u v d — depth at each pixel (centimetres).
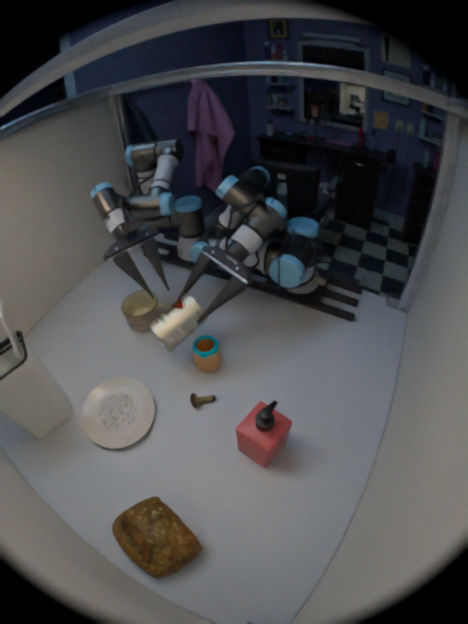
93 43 11.5
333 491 52.8
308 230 76.5
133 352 82.1
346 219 286.0
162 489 55.9
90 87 116.1
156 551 39.7
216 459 60.5
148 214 74.2
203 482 57.0
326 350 78.2
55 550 30.7
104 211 65.2
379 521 33.3
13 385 50.4
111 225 65.4
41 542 29.6
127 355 81.5
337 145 239.3
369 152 224.5
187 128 207.7
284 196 190.4
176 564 40.0
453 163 47.1
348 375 72.3
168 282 101.6
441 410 32.1
